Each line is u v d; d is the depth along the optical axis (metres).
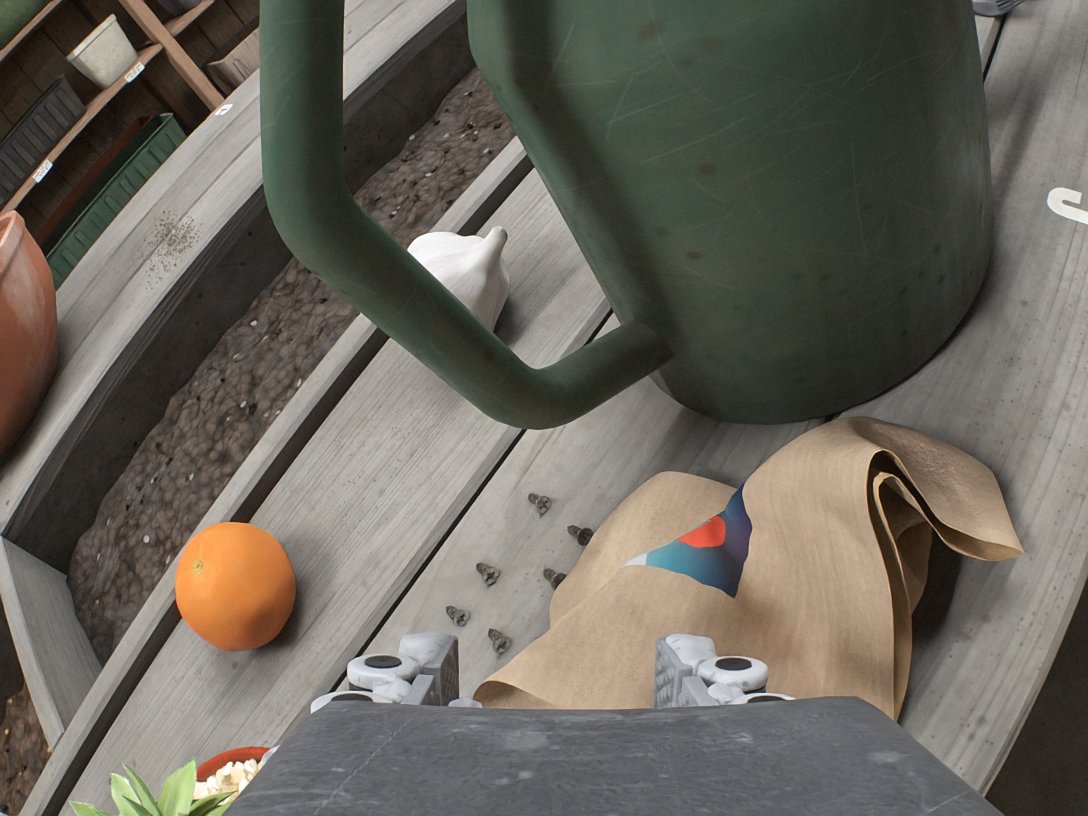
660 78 0.171
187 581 0.317
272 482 0.408
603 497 0.310
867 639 0.203
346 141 0.686
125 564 0.543
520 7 0.177
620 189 0.210
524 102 0.200
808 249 0.213
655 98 0.177
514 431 0.354
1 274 0.552
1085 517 0.210
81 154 2.014
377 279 0.186
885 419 0.271
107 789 0.335
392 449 0.379
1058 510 0.217
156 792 0.320
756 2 0.155
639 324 0.272
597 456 0.322
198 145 0.860
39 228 1.992
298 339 0.587
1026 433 0.238
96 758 0.352
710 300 0.238
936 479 0.215
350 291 0.186
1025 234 0.281
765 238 0.211
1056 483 0.223
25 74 1.758
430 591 0.321
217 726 0.328
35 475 0.558
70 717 0.385
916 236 0.221
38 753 0.527
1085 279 0.255
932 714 0.204
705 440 0.303
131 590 0.527
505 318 0.396
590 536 0.300
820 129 0.181
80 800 0.339
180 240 0.688
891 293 0.234
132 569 0.537
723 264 0.222
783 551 0.239
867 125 0.183
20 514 0.553
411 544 0.340
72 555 0.600
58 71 1.835
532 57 0.184
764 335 0.245
